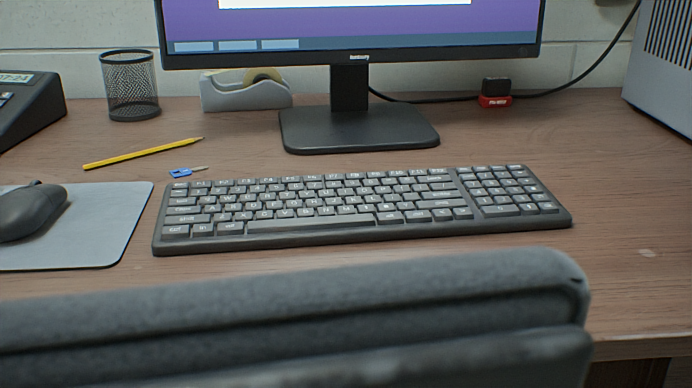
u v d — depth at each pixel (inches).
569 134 35.71
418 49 33.46
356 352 10.03
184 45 31.36
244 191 26.40
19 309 9.65
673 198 28.10
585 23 42.74
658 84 36.56
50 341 9.42
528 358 10.13
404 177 27.76
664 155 32.85
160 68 41.41
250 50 31.99
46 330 9.39
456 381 9.99
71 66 40.81
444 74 43.43
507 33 33.90
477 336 10.94
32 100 34.79
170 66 31.67
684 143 34.49
